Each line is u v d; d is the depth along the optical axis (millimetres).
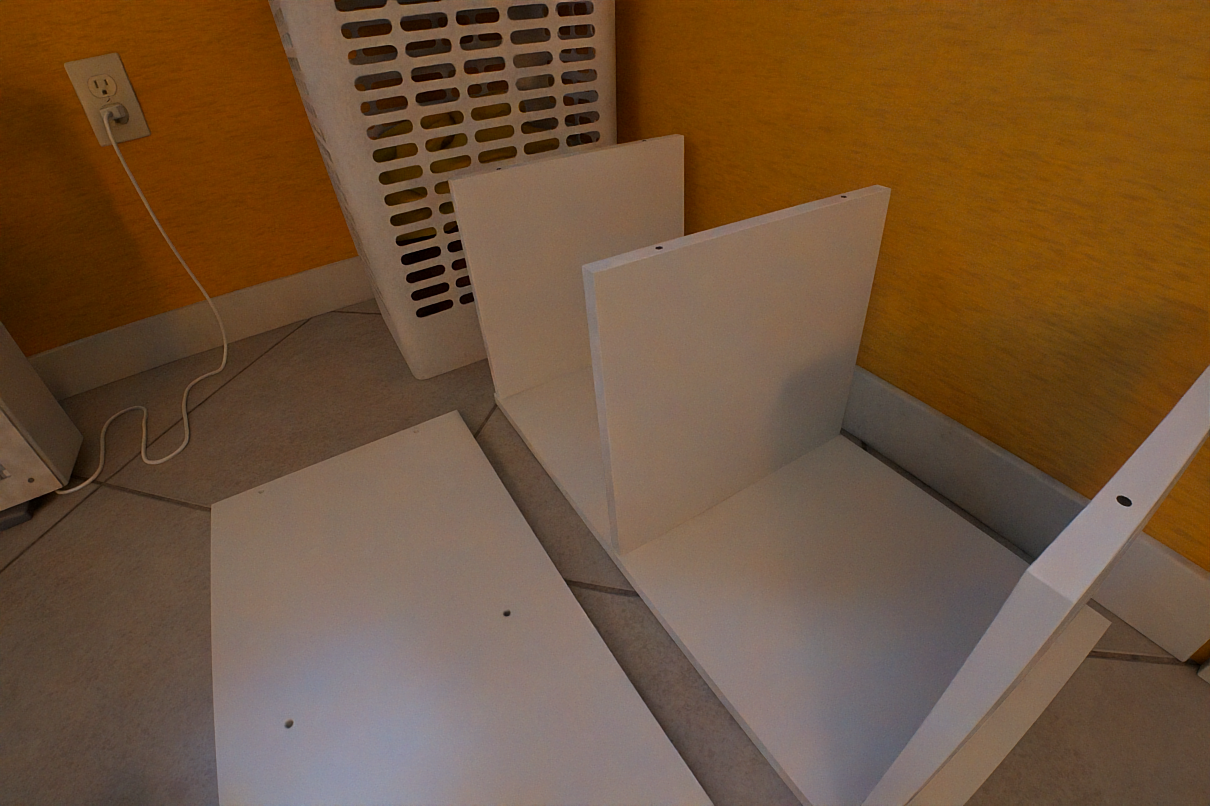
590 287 336
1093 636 391
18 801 334
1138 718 353
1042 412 436
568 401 676
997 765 327
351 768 351
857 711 365
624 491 442
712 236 365
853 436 625
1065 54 331
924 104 429
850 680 384
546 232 609
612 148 602
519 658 415
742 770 356
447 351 759
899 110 450
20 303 703
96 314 768
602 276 330
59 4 582
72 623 458
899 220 491
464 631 436
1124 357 367
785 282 425
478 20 871
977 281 447
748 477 537
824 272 446
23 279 693
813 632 417
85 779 349
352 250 945
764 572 464
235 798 332
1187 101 284
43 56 597
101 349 784
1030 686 366
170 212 766
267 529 531
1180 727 343
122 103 666
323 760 355
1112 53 308
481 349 788
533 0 580
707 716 387
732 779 352
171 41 668
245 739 365
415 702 389
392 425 685
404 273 668
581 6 793
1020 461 462
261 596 467
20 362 574
